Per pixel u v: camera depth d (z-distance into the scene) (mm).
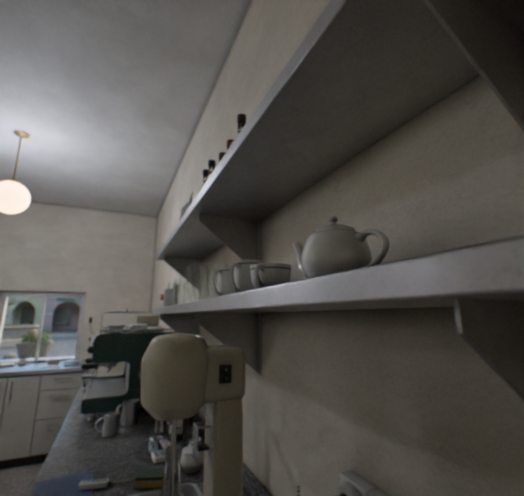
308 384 783
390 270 257
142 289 4339
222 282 915
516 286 175
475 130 458
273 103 518
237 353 528
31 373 3260
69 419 1751
